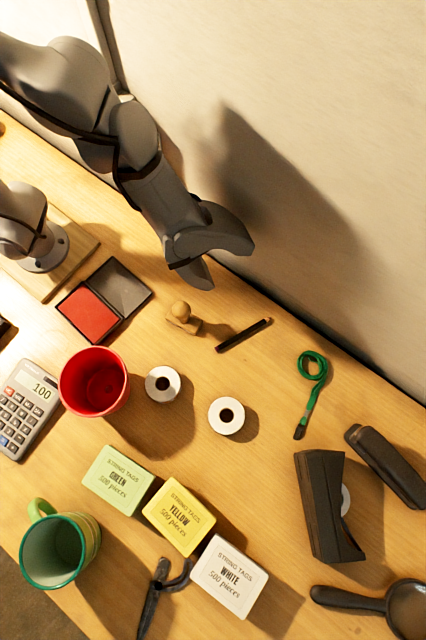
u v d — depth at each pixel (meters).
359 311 0.636
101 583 0.667
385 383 0.737
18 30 0.647
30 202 0.724
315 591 0.634
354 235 0.500
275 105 0.421
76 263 0.825
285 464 0.706
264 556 0.666
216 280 0.812
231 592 0.615
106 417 0.744
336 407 0.729
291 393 0.740
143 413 0.743
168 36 0.443
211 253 0.846
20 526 0.698
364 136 0.379
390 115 0.346
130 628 0.646
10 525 0.699
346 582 0.650
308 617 0.638
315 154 0.438
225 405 0.718
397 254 0.476
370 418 0.721
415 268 0.475
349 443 0.703
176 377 0.737
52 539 0.676
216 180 0.610
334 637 0.629
